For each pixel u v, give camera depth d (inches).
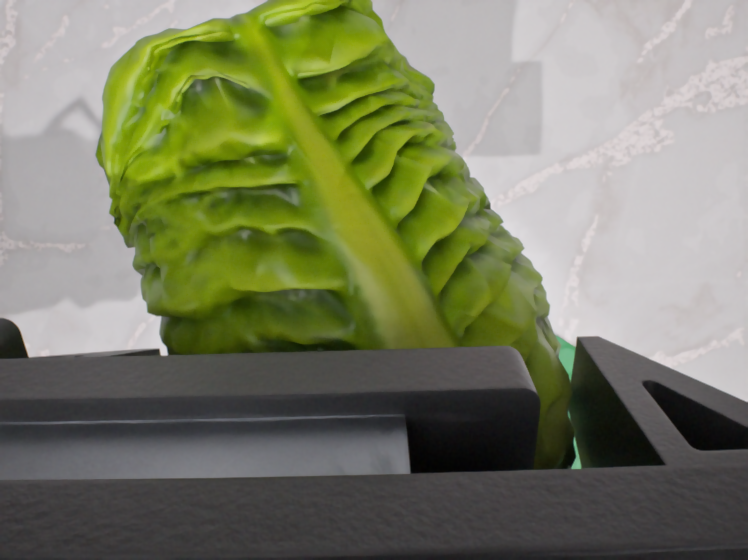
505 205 12.60
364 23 3.93
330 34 3.86
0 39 12.03
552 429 3.91
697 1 12.05
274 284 3.25
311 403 2.06
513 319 3.59
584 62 12.21
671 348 13.07
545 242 12.72
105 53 12.09
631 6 12.06
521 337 3.69
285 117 3.61
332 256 3.37
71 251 12.65
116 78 3.69
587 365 4.13
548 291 12.87
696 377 13.17
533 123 12.37
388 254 3.41
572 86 12.27
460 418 2.08
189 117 3.58
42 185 12.45
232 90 3.61
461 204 3.76
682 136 12.43
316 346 3.42
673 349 13.08
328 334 3.30
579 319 12.96
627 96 12.31
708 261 12.81
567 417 4.06
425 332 3.34
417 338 3.31
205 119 3.51
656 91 12.30
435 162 3.75
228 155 3.50
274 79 3.70
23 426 2.08
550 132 12.40
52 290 12.77
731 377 13.18
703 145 12.46
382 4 12.01
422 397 2.04
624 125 12.39
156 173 3.73
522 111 12.33
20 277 12.72
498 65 12.20
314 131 3.63
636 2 12.05
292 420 2.06
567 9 12.06
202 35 3.75
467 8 12.04
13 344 2.61
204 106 3.54
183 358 2.27
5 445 1.99
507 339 3.48
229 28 3.75
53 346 12.94
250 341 3.51
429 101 4.37
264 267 3.36
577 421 4.37
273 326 3.41
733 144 12.46
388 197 3.68
